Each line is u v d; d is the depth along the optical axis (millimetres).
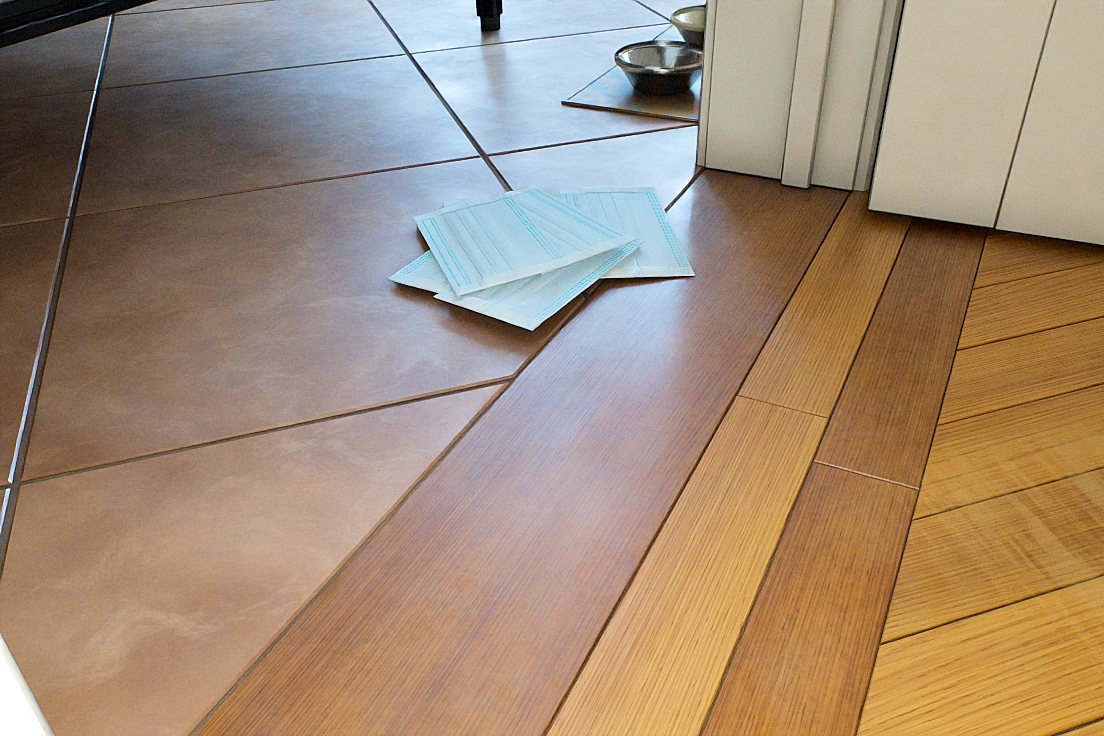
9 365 707
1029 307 739
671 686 457
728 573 517
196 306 773
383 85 1242
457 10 1562
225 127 1124
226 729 444
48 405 663
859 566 519
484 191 951
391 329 736
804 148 913
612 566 523
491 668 469
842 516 552
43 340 739
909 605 495
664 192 938
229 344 724
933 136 813
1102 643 473
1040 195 803
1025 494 563
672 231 859
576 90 1191
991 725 436
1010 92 771
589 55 1331
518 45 1382
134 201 951
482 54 1348
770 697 451
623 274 787
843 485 574
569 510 561
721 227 870
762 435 616
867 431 616
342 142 1074
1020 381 658
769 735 434
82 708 456
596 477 585
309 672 469
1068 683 454
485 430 627
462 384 672
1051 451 595
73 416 652
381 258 835
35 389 684
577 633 485
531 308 735
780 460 595
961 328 720
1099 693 449
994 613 490
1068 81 750
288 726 444
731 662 469
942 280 778
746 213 893
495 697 455
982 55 765
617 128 1089
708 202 916
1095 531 537
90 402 665
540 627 489
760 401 649
